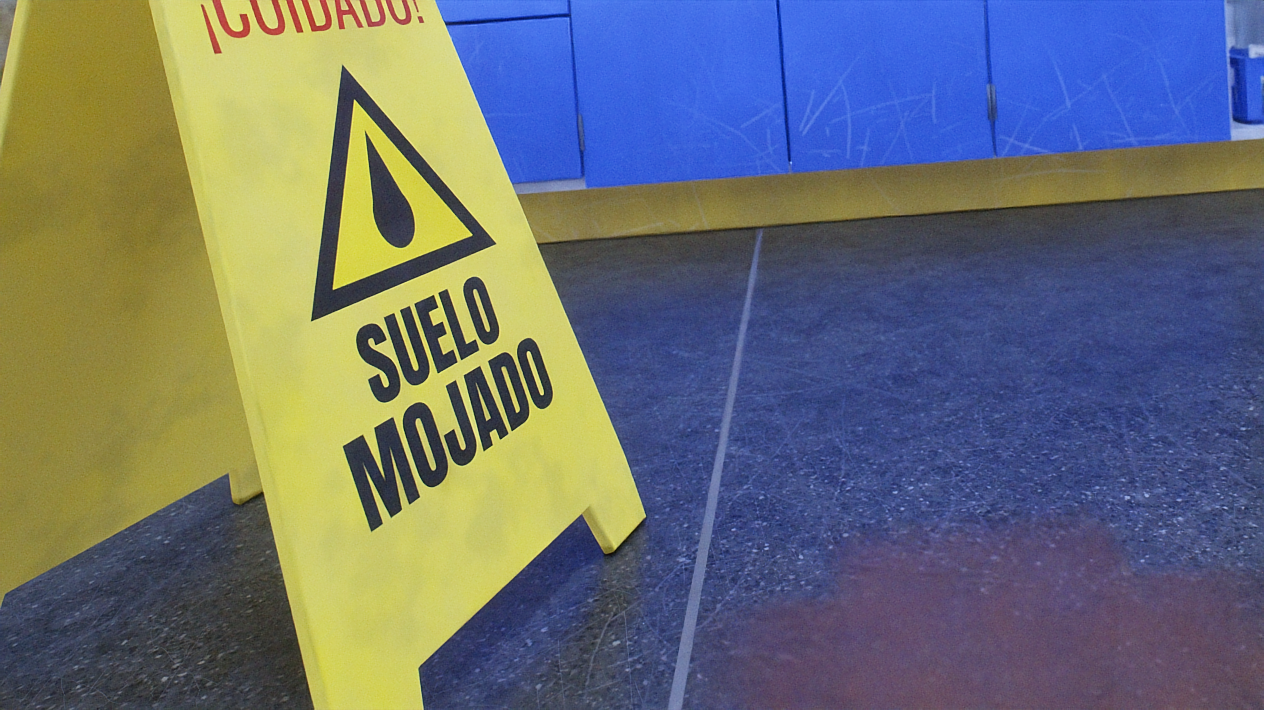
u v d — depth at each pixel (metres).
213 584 0.754
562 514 0.716
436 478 0.629
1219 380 0.989
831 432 0.936
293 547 0.533
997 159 1.778
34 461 0.684
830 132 1.699
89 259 0.686
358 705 0.535
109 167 0.683
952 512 0.780
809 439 0.924
